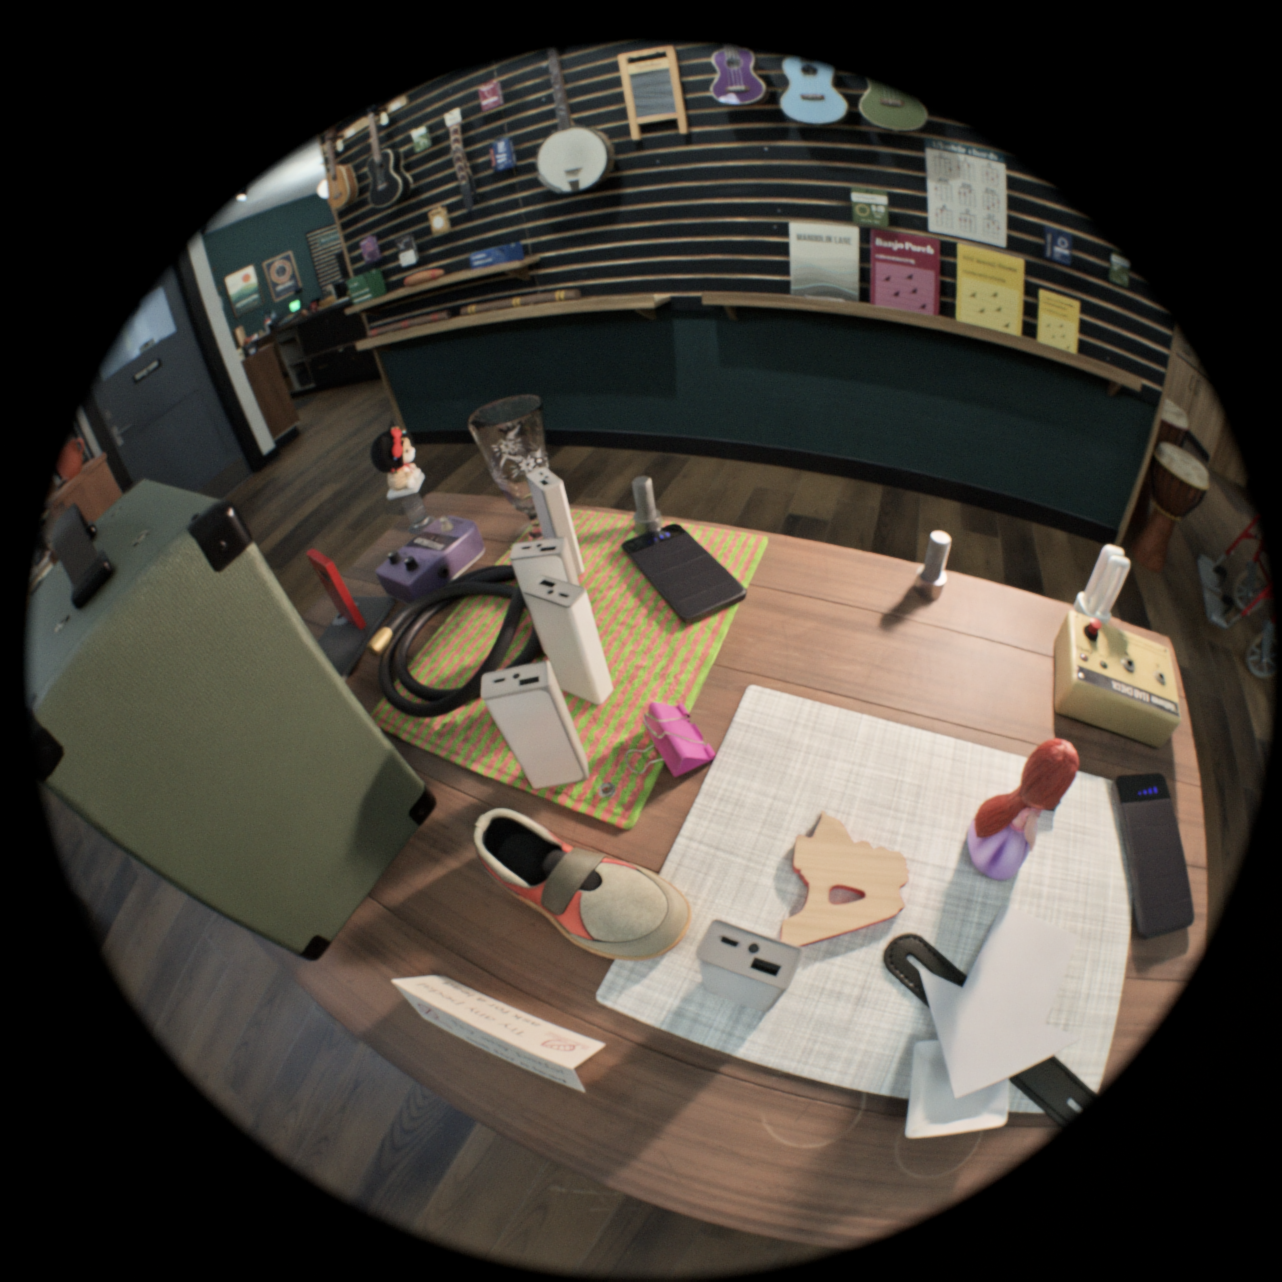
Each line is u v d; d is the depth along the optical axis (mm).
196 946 998
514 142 1355
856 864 328
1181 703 359
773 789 385
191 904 1088
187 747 199
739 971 208
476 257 1725
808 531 1829
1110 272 891
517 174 1478
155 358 2174
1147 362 1061
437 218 1658
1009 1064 205
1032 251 1038
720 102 1059
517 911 346
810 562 549
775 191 1284
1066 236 896
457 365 2367
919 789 366
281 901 269
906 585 511
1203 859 257
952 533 1753
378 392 4036
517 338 2143
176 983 907
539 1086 261
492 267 1726
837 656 463
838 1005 275
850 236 1307
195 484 2912
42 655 146
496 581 584
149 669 173
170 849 193
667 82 1019
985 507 1833
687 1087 255
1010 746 376
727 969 209
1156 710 316
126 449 2243
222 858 226
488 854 331
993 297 1216
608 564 576
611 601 537
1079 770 347
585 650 405
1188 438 2369
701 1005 289
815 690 442
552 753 375
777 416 1991
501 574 562
